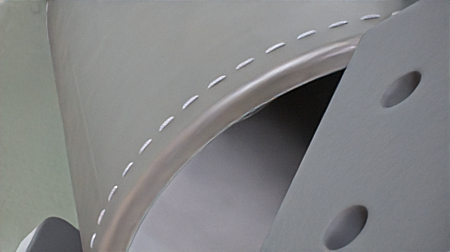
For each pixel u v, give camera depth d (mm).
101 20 118
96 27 119
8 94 182
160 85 90
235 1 94
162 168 81
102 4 121
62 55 135
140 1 110
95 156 99
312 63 78
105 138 97
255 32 86
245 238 161
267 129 192
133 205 84
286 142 184
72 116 118
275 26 85
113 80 103
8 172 196
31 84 182
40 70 180
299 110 188
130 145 89
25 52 176
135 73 98
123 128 93
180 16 98
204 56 88
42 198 203
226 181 180
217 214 168
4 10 169
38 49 177
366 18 82
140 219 85
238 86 79
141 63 98
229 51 86
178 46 93
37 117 188
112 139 95
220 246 158
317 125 180
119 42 107
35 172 198
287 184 173
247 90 78
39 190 202
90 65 114
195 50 90
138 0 111
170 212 163
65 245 118
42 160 196
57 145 194
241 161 186
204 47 89
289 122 189
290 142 183
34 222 208
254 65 80
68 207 208
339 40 78
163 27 99
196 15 96
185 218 164
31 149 193
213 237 161
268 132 191
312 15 85
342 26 81
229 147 192
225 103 79
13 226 207
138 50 101
